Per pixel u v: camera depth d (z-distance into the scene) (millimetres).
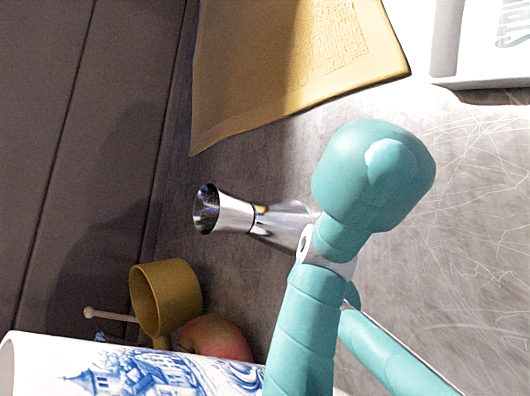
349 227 103
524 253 212
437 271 232
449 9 254
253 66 454
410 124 262
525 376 212
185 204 520
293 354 110
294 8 413
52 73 582
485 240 220
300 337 110
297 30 399
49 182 552
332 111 331
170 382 193
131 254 561
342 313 151
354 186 97
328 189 104
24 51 577
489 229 219
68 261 535
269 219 315
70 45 599
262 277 351
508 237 215
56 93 578
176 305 395
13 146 545
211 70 549
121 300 544
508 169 219
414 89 266
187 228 498
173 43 651
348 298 173
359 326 143
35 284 517
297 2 412
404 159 90
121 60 618
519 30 229
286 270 327
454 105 243
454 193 232
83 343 212
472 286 221
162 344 394
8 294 505
